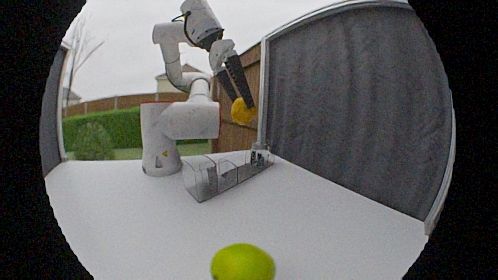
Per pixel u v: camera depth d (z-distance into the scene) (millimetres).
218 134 387
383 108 193
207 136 382
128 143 2922
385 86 176
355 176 268
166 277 69
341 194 264
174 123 320
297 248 140
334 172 331
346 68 267
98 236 56
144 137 300
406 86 117
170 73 492
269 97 599
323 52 320
